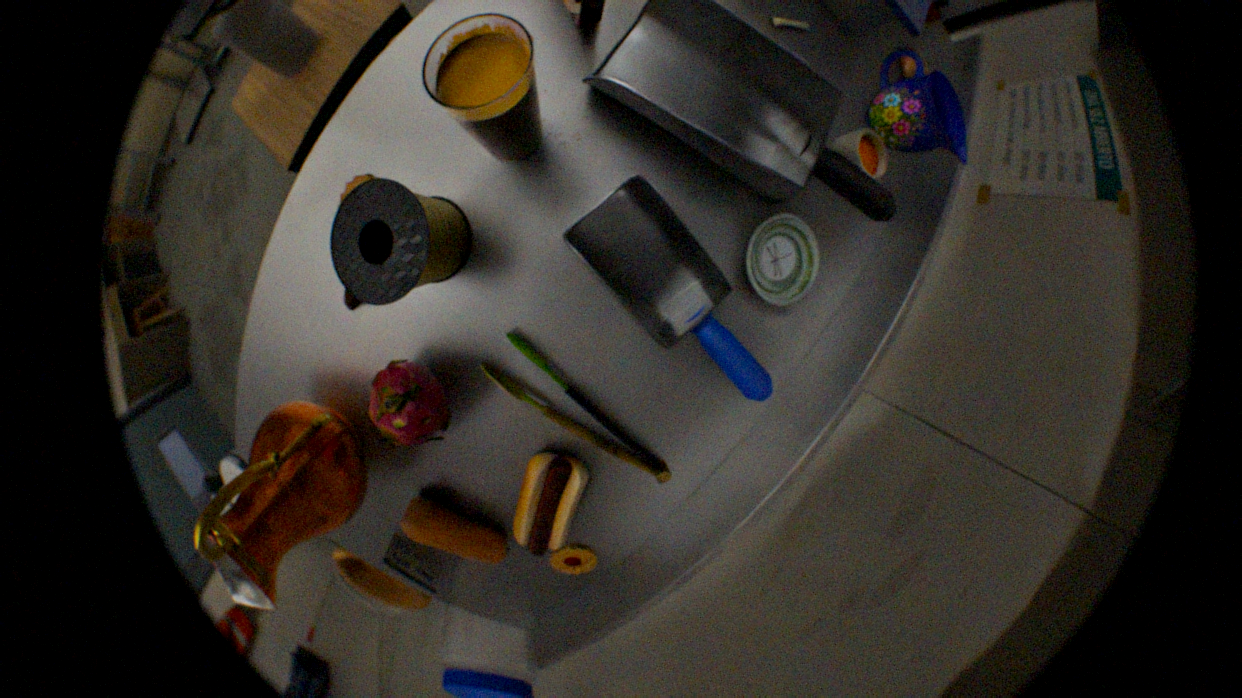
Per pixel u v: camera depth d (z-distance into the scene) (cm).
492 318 28.0
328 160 20.9
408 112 22.8
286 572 48.0
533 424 30.5
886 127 31.2
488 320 28.0
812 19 31.2
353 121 21.1
